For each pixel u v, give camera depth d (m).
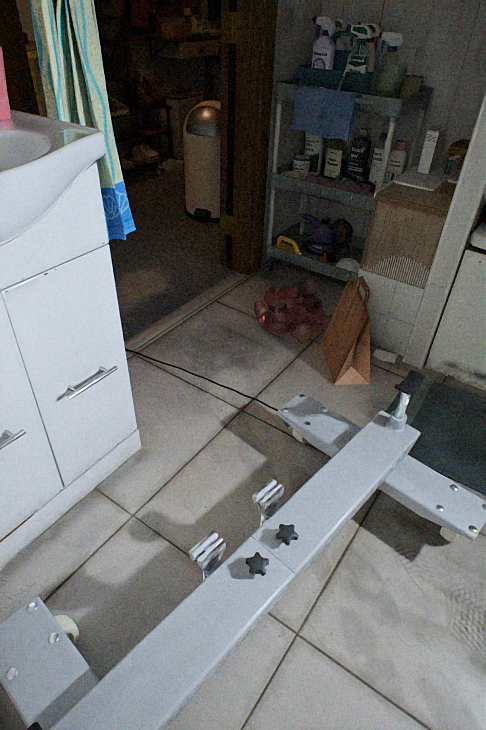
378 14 1.922
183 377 1.757
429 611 1.115
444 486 1.215
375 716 0.949
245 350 1.899
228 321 2.060
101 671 0.998
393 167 2.057
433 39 1.857
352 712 0.953
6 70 1.081
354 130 1.805
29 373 1.009
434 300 1.666
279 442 1.519
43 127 0.956
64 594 1.122
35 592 1.123
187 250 2.600
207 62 3.984
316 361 1.856
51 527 1.259
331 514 1.084
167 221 2.911
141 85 3.367
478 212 1.491
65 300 1.013
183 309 2.119
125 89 3.410
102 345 1.161
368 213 2.371
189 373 1.776
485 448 1.517
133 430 1.412
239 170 2.097
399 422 1.274
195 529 1.267
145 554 1.207
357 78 1.855
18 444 1.059
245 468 1.433
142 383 1.724
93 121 1.115
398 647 1.051
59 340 1.042
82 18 1.010
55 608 1.096
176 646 0.858
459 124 1.951
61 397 1.114
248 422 1.585
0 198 0.713
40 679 0.853
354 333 1.643
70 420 1.170
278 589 0.945
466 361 1.724
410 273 1.709
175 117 3.678
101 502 1.324
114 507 1.313
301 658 1.029
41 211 0.805
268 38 1.798
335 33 1.904
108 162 1.136
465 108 1.911
